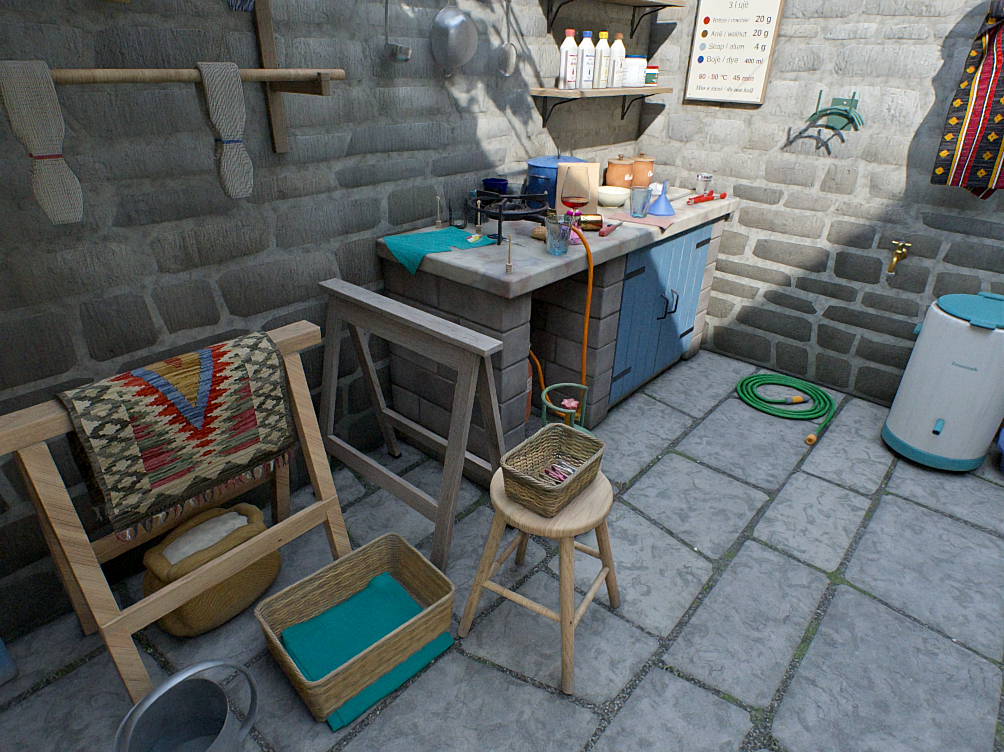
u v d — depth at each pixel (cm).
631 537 193.8
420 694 144.9
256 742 134.3
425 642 153.2
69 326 142.7
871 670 153.4
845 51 238.2
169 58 140.2
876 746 136.3
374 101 185.1
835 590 177.0
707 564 184.6
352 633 157.3
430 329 157.7
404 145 198.5
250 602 163.3
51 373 143.0
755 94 261.9
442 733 136.5
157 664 150.6
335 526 167.6
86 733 134.7
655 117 296.7
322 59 168.0
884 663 155.3
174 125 145.5
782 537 195.7
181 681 111.3
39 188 109.8
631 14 268.8
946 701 146.4
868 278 260.0
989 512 208.9
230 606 157.8
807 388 281.9
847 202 255.4
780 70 255.0
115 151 138.2
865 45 233.5
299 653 151.6
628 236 212.6
